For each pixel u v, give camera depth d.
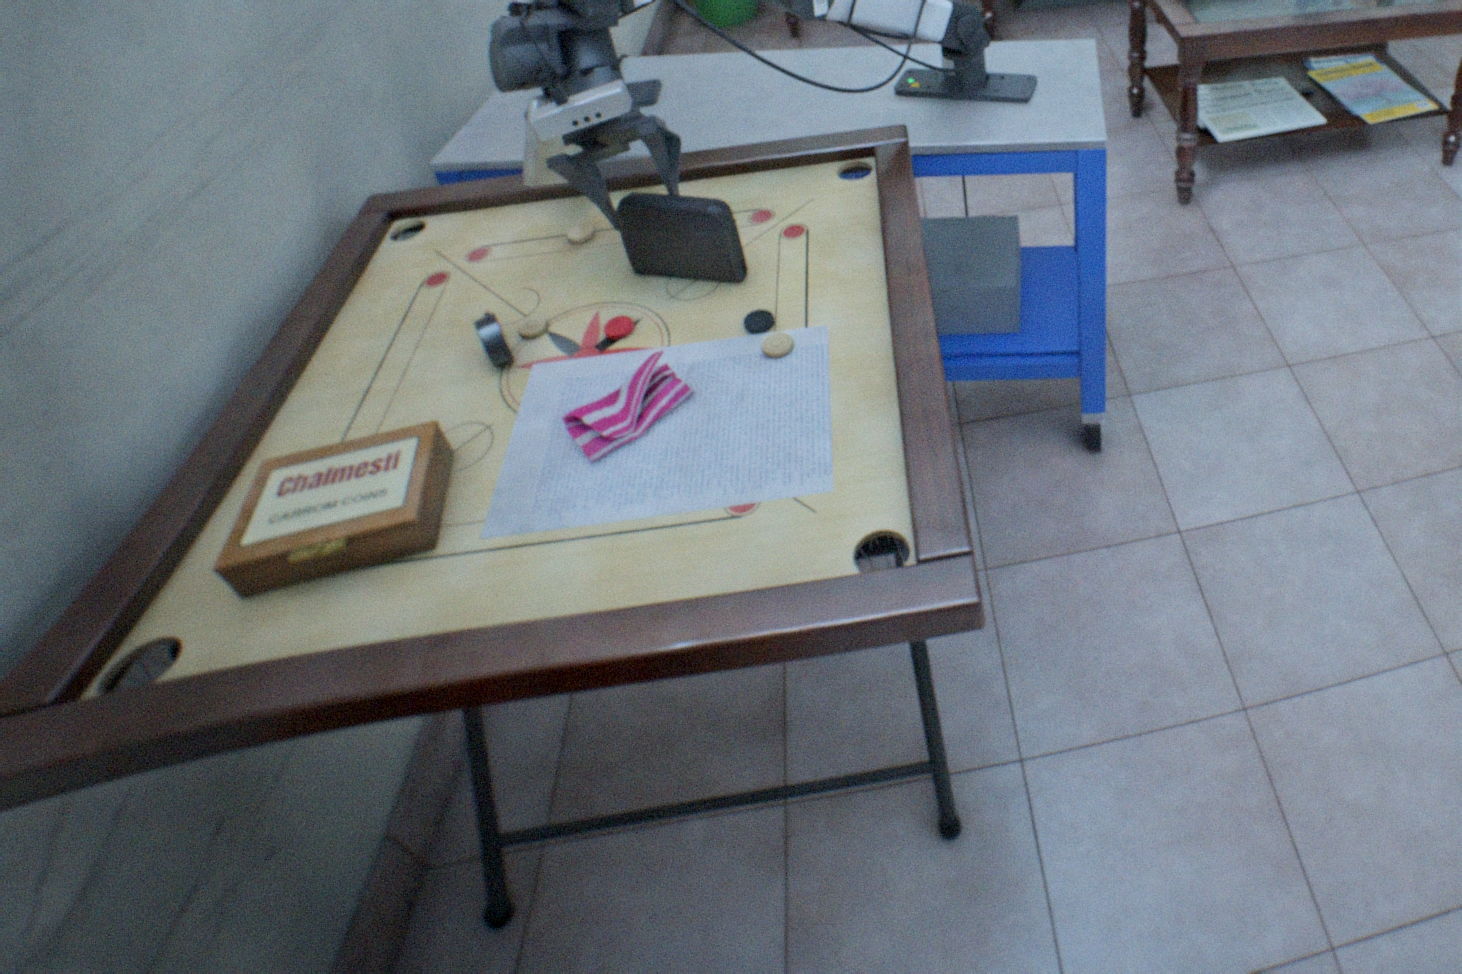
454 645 0.628
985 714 1.230
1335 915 1.010
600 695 1.236
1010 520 1.501
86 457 0.714
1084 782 1.151
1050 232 2.136
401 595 0.680
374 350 0.910
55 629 0.637
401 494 0.711
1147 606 1.368
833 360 0.907
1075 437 1.645
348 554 0.687
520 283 1.002
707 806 1.048
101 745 0.571
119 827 0.710
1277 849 1.075
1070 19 3.071
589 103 0.859
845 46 2.938
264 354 0.876
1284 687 1.254
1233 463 1.591
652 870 1.052
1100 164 1.302
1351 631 1.321
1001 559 1.440
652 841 1.079
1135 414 1.688
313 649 0.641
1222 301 1.936
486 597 0.682
